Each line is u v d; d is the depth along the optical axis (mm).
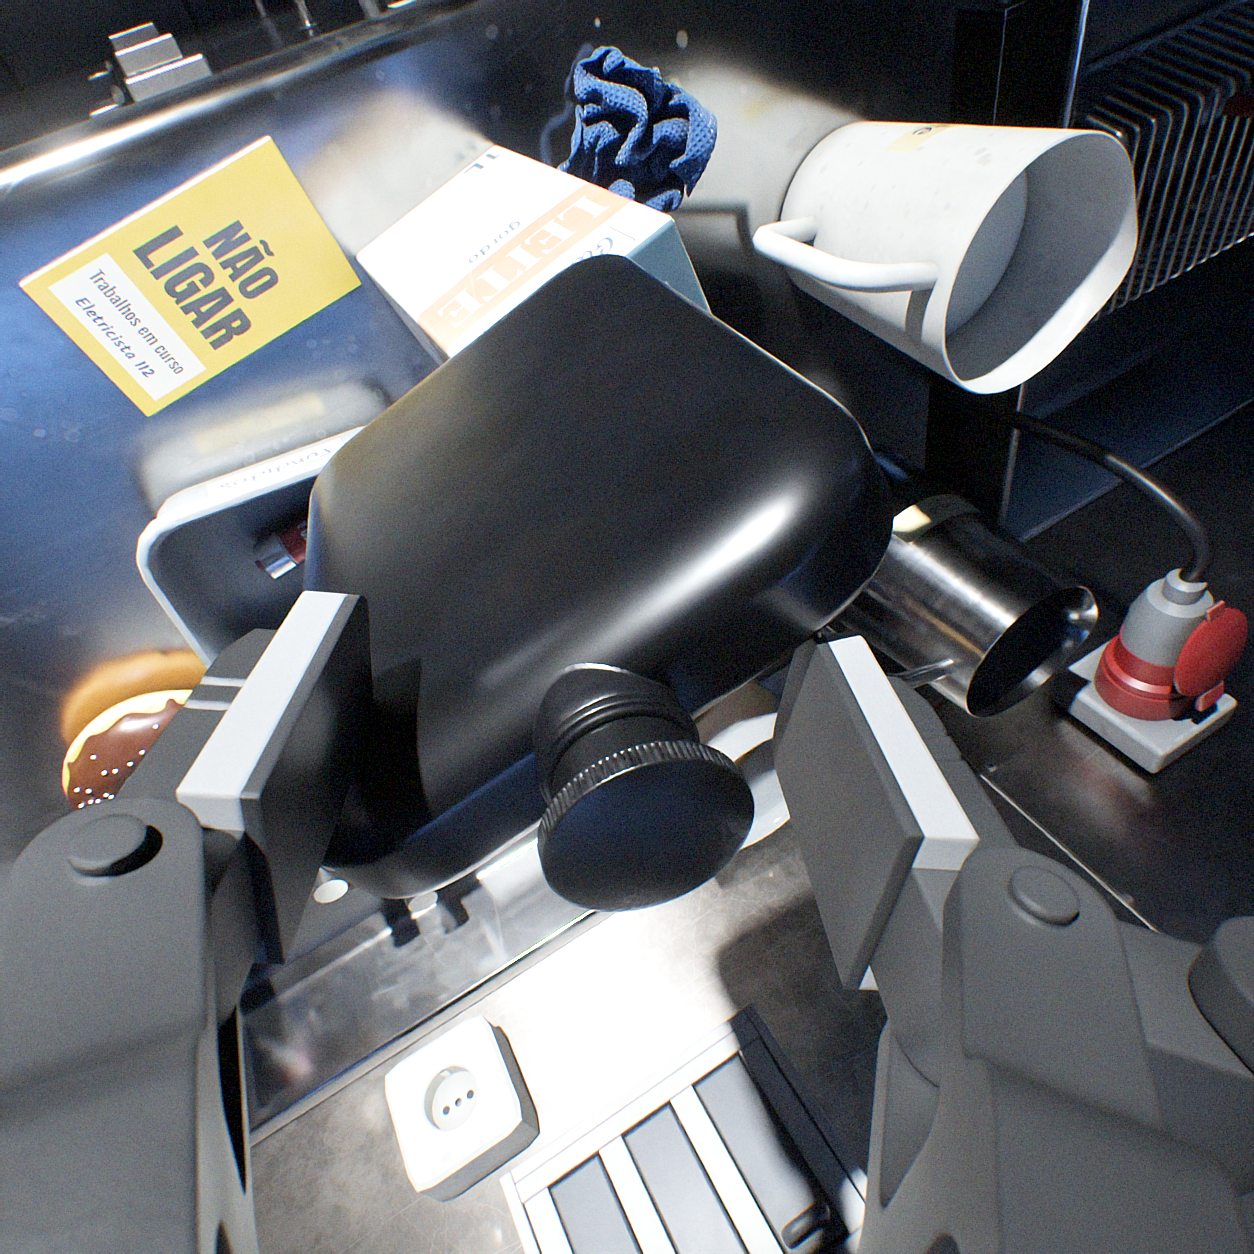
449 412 160
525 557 108
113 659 432
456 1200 544
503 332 172
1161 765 625
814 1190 442
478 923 656
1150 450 868
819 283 460
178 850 58
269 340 375
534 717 91
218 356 369
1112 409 866
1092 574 789
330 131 342
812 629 93
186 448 388
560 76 373
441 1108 558
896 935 73
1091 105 580
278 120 331
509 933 644
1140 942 67
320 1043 617
